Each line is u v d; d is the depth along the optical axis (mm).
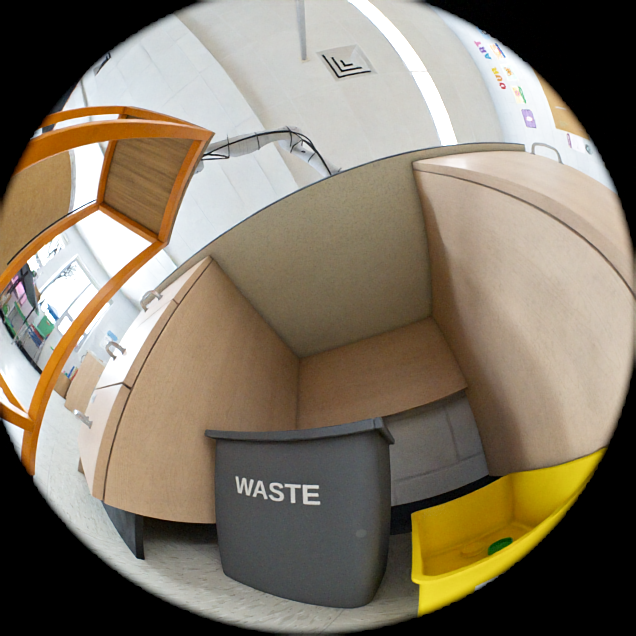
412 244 453
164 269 2840
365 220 419
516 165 123
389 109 1376
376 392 539
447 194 251
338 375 645
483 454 280
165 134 155
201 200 2188
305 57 857
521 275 146
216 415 318
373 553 78
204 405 304
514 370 188
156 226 404
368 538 94
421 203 373
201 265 428
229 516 150
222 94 1162
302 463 188
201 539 158
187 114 1275
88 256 2280
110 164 234
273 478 184
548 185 63
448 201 260
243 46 623
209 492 205
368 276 524
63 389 1082
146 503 98
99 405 181
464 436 354
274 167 1951
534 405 124
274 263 497
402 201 380
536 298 124
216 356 385
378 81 1093
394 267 502
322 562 79
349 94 1290
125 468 110
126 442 136
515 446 148
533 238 104
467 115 1104
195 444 243
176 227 2408
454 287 379
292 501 153
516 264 150
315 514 134
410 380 512
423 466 359
